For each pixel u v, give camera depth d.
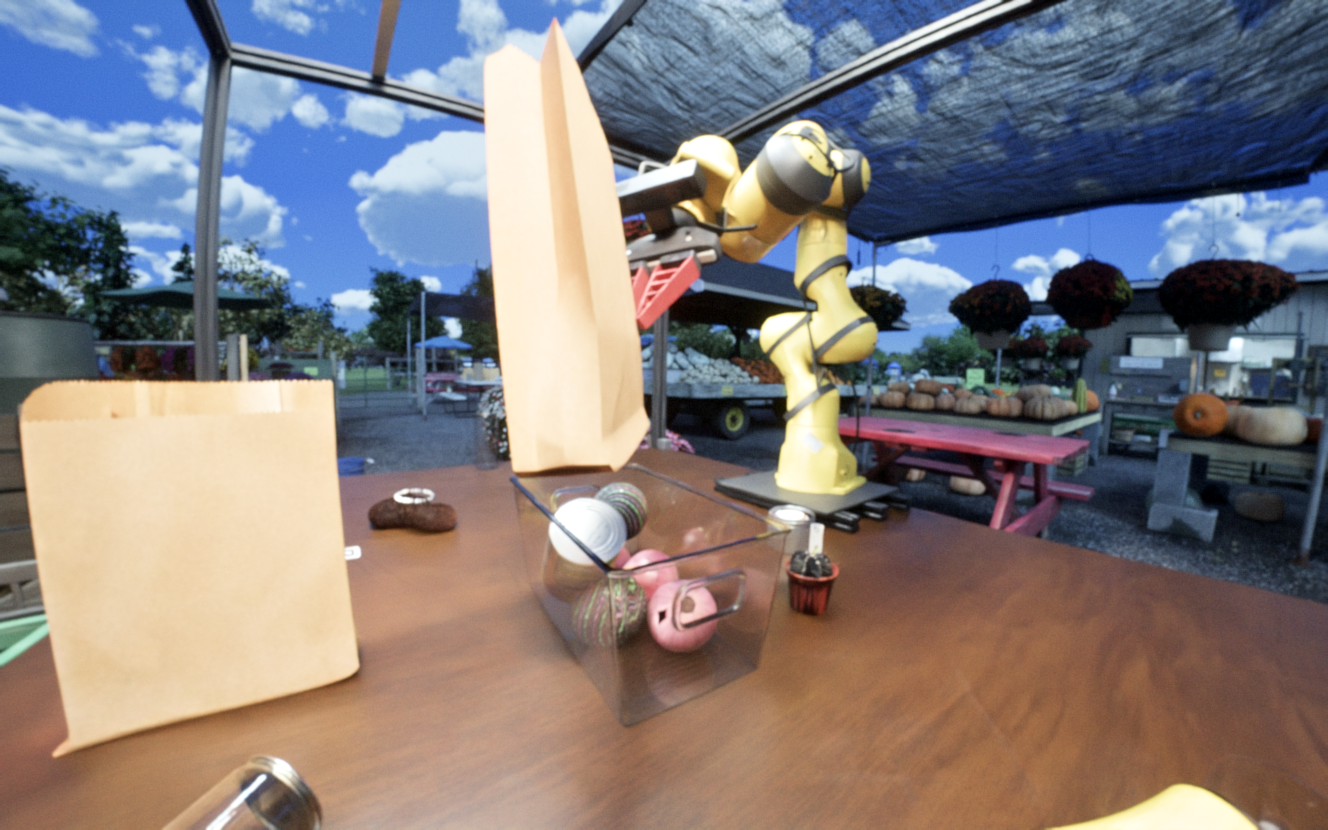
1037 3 0.647
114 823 0.200
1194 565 2.112
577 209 0.238
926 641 0.452
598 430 0.253
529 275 0.259
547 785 0.275
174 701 0.272
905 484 4.112
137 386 0.280
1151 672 0.365
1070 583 0.571
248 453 0.307
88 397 0.246
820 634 0.471
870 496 0.907
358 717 0.316
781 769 0.295
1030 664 0.401
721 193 0.478
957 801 0.259
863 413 4.584
